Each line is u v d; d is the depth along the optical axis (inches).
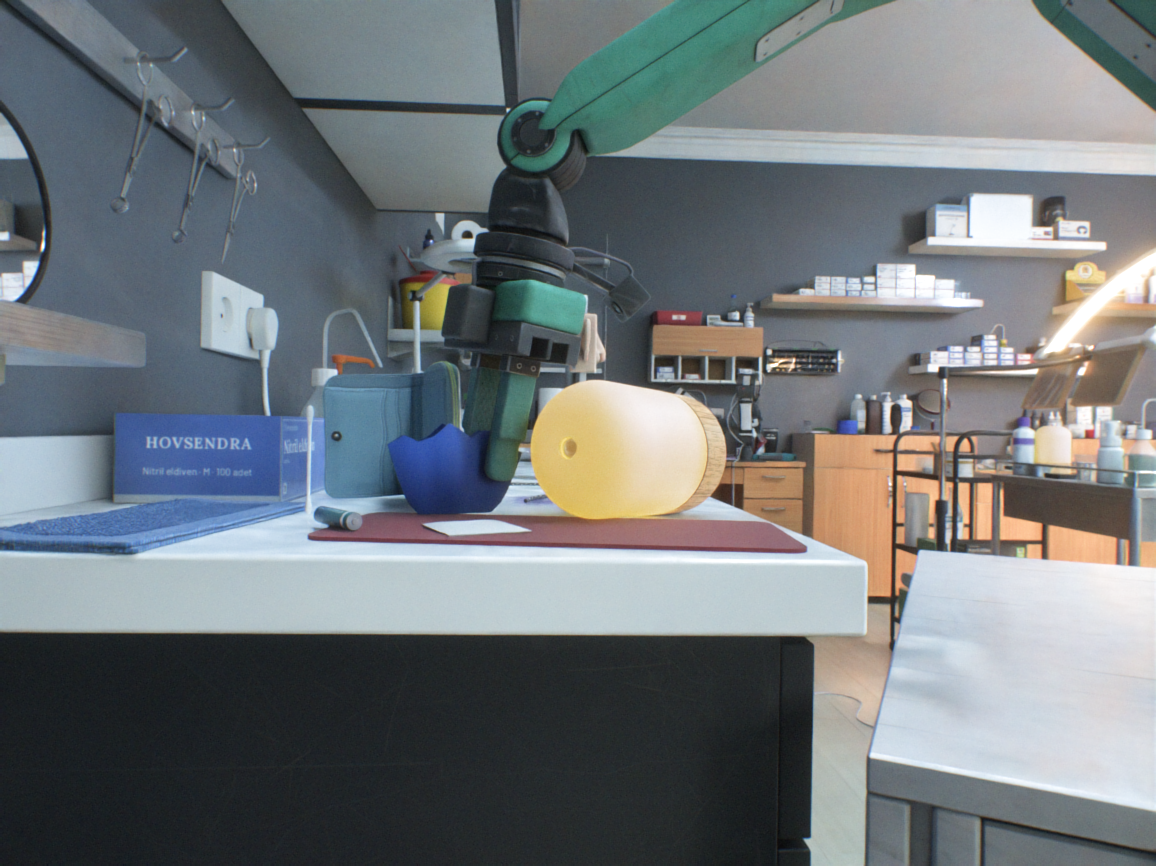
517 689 15.17
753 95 160.13
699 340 175.19
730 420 182.96
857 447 168.61
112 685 14.80
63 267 22.75
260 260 38.66
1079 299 180.48
